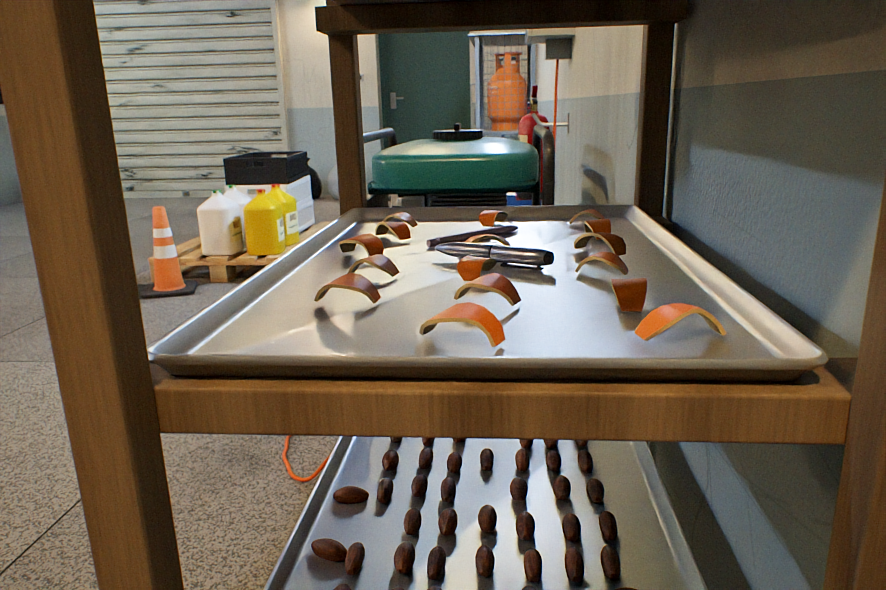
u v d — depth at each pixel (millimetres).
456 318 441
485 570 638
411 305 545
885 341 331
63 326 353
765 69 600
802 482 526
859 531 355
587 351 435
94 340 354
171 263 3609
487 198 1832
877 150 420
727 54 703
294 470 1825
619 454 866
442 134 1667
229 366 402
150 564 393
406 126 7621
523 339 460
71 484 1783
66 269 344
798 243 533
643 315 506
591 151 1811
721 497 723
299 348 454
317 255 740
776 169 576
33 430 2094
